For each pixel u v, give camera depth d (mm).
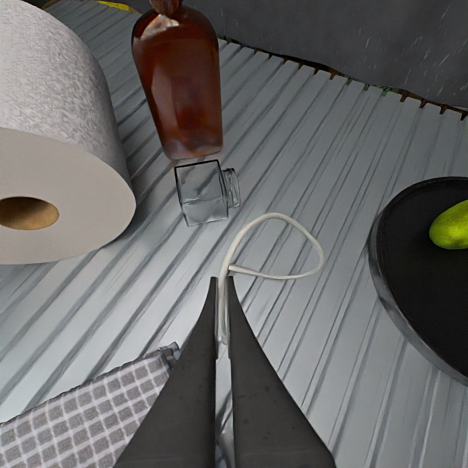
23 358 279
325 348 291
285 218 188
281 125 438
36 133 188
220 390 263
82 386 202
